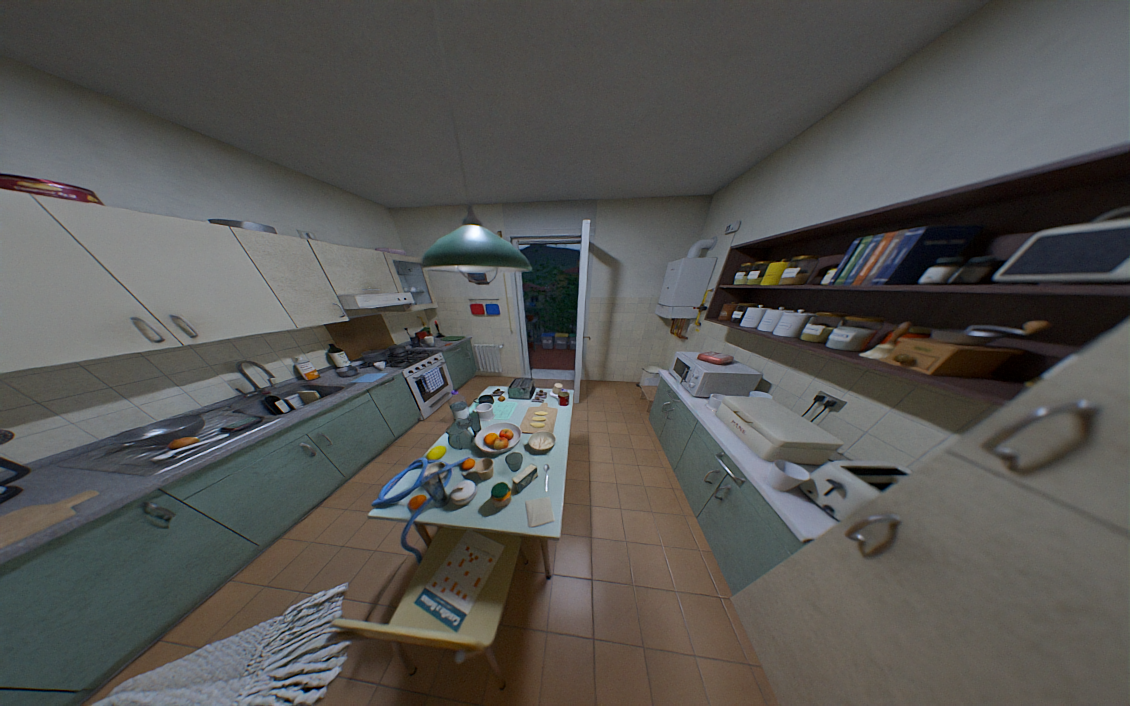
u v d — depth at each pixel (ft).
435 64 2.782
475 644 1.651
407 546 2.497
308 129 3.937
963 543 1.269
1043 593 1.048
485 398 4.970
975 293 2.096
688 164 5.109
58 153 2.958
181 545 2.976
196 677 2.579
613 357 10.167
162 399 3.791
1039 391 1.084
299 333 5.583
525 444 3.690
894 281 2.293
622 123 3.806
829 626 1.888
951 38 2.393
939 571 1.345
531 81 3.017
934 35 2.468
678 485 5.209
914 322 2.469
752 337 4.911
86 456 3.098
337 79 2.982
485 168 5.267
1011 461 1.143
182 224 3.286
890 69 2.858
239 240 3.835
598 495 4.966
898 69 2.799
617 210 7.273
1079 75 1.749
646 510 4.634
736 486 3.181
